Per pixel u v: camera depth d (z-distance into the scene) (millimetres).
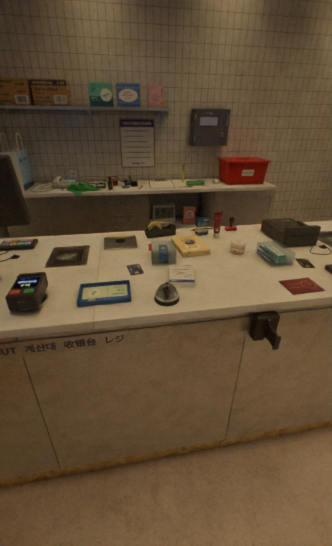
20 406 918
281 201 3034
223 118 2396
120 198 2306
